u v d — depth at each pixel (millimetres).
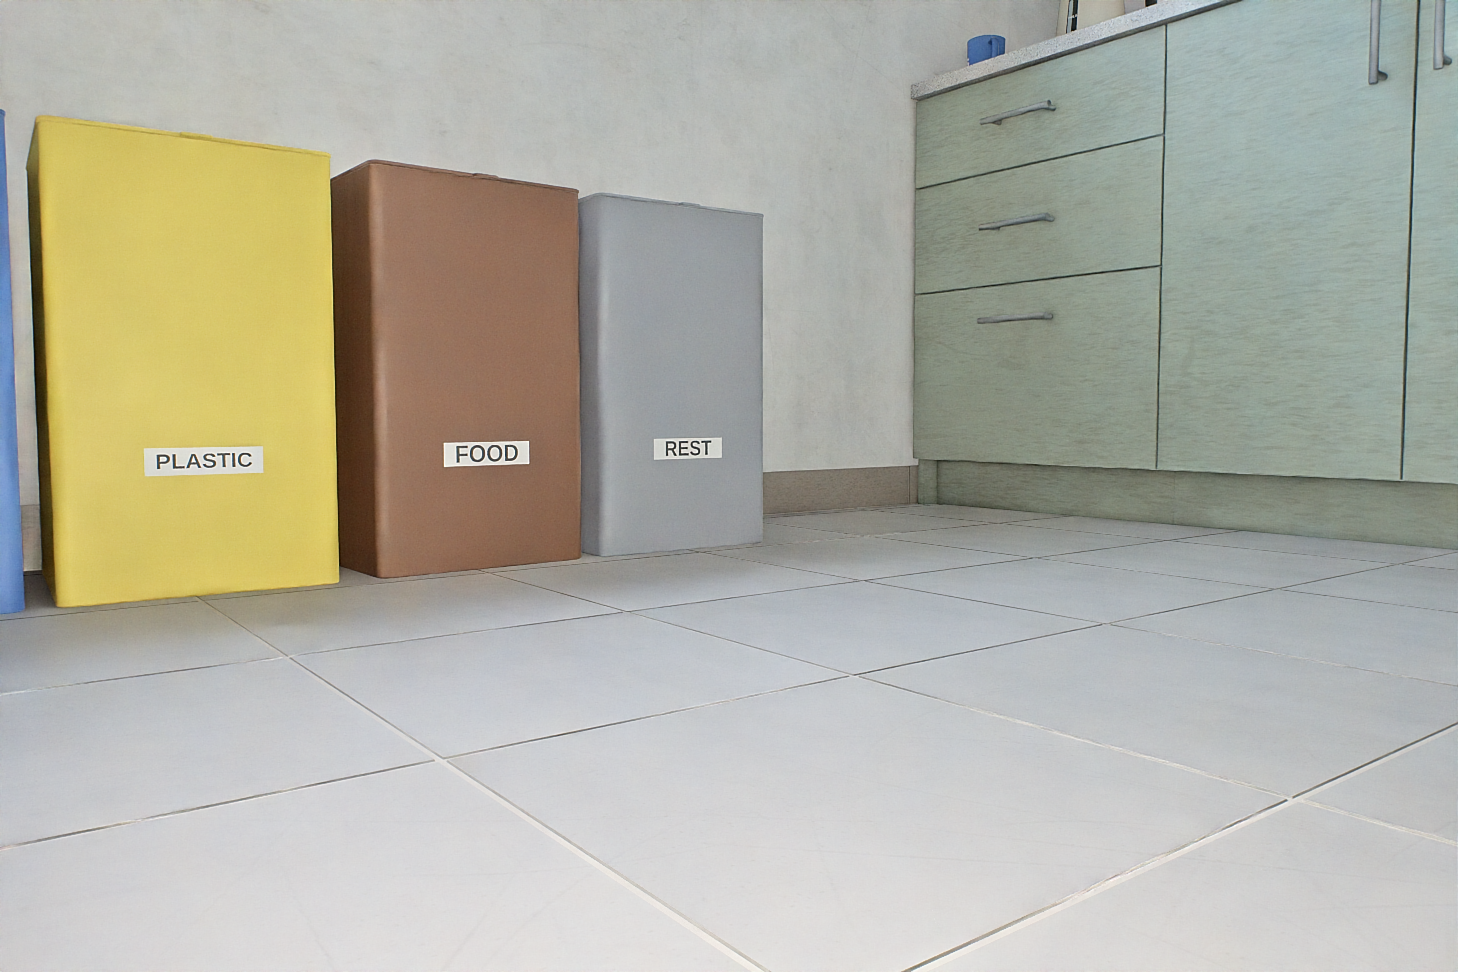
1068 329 2017
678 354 1561
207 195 1176
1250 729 687
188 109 1475
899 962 397
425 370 1331
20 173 1363
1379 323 1588
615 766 617
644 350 1527
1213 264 1788
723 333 1606
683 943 411
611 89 1871
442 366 1345
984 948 407
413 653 907
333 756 635
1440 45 1476
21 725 699
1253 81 1723
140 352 1147
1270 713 723
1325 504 1717
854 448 2263
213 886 461
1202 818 537
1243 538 1719
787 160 2116
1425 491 1602
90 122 1109
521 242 1406
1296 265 1680
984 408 2183
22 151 1363
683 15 1954
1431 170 1526
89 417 1123
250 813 545
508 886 461
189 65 1473
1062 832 519
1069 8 2233
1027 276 2087
